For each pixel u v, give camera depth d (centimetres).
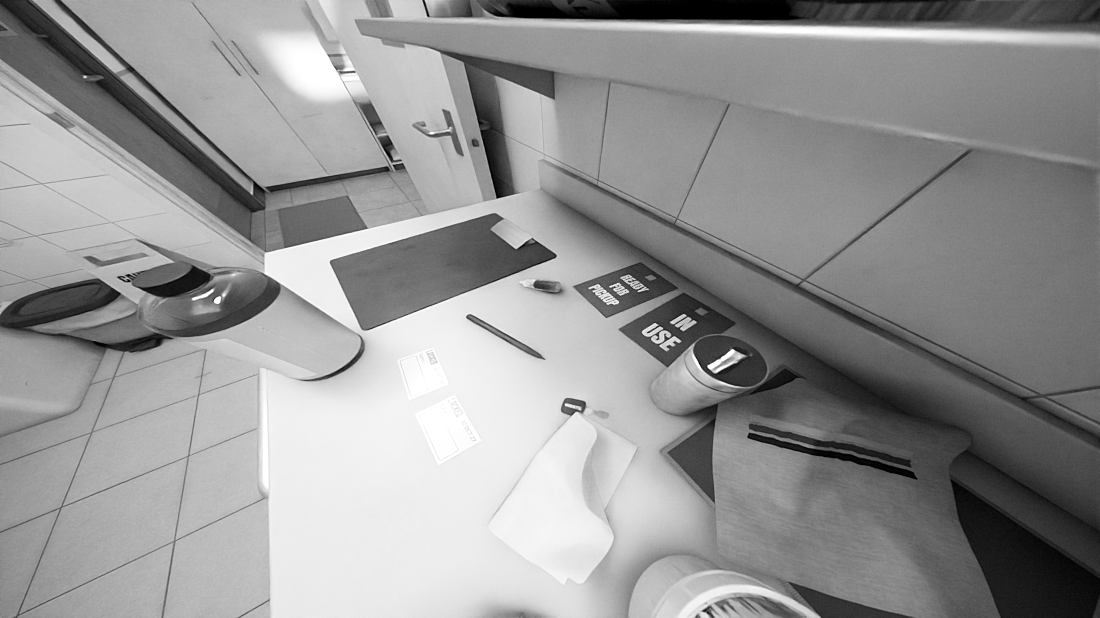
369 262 51.9
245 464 98.5
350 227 207.9
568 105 52.3
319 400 33.5
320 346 31.4
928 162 22.8
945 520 25.0
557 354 38.0
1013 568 23.0
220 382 120.6
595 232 59.4
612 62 10.4
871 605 21.0
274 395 34.0
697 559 21.4
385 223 212.8
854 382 35.1
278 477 28.0
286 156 233.7
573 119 53.2
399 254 53.6
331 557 23.8
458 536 24.8
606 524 23.7
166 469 97.4
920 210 24.5
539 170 69.6
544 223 62.0
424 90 73.8
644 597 19.0
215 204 182.8
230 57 183.1
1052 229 20.0
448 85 62.6
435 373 36.0
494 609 21.7
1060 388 23.6
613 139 48.0
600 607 21.8
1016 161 19.7
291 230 205.1
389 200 239.3
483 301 45.1
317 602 22.0
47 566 80.3
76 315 110.7
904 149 23.4
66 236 110.3
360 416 32.2
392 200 239.3
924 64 5.3
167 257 118.8
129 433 105.9
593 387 34.7
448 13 33.8
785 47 6.6
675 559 21.5
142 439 104.4
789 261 35.6
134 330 126.4
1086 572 22.8
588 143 53.4
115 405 113.5
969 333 26.2
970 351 26.8
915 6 7.3
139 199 112.2
